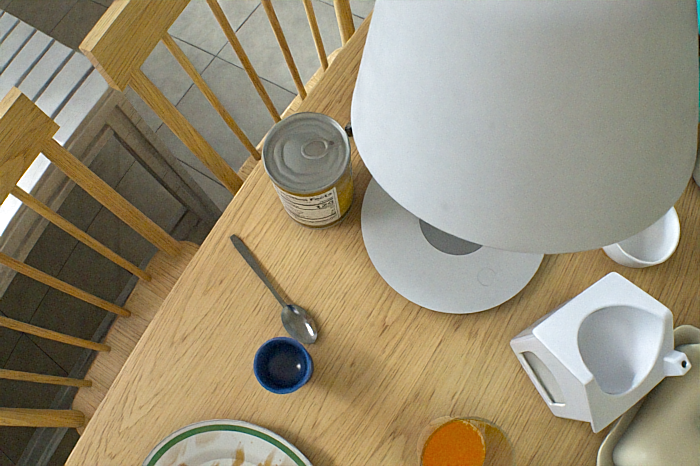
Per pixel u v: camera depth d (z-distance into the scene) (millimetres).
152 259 831
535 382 457
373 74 233
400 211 505
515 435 453
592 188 194
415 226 499
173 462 446
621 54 159
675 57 166
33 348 1250
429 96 200
